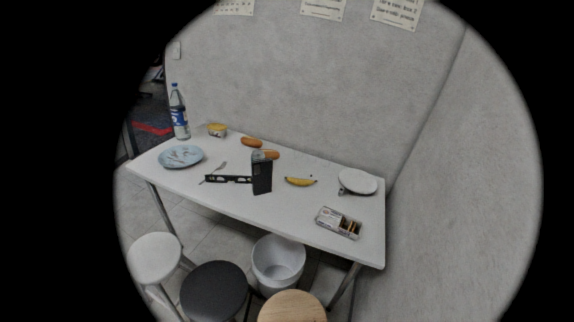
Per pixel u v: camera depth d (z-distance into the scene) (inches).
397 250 31.42
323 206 31.01
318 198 35.36
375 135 41.47
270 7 31.28
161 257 30.64
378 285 34.37
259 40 35.37
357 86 36.66
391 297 27.23
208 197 29.70
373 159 44.85
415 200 30.82
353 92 37.50
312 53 34.95
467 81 23.54
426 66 31.63
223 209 28.62
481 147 17.66
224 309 27.46
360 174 43.32
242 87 42.08
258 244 42.31
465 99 23.17
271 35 34.41
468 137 20.51
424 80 33.05
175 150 36.33
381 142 42.04
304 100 40.75
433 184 26.22
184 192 29.25
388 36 30.42
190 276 29.75
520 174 11.93
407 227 30.52
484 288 12.13
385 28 29.79
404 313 21.94
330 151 46.36
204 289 28.94
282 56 36.41
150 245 31.56
